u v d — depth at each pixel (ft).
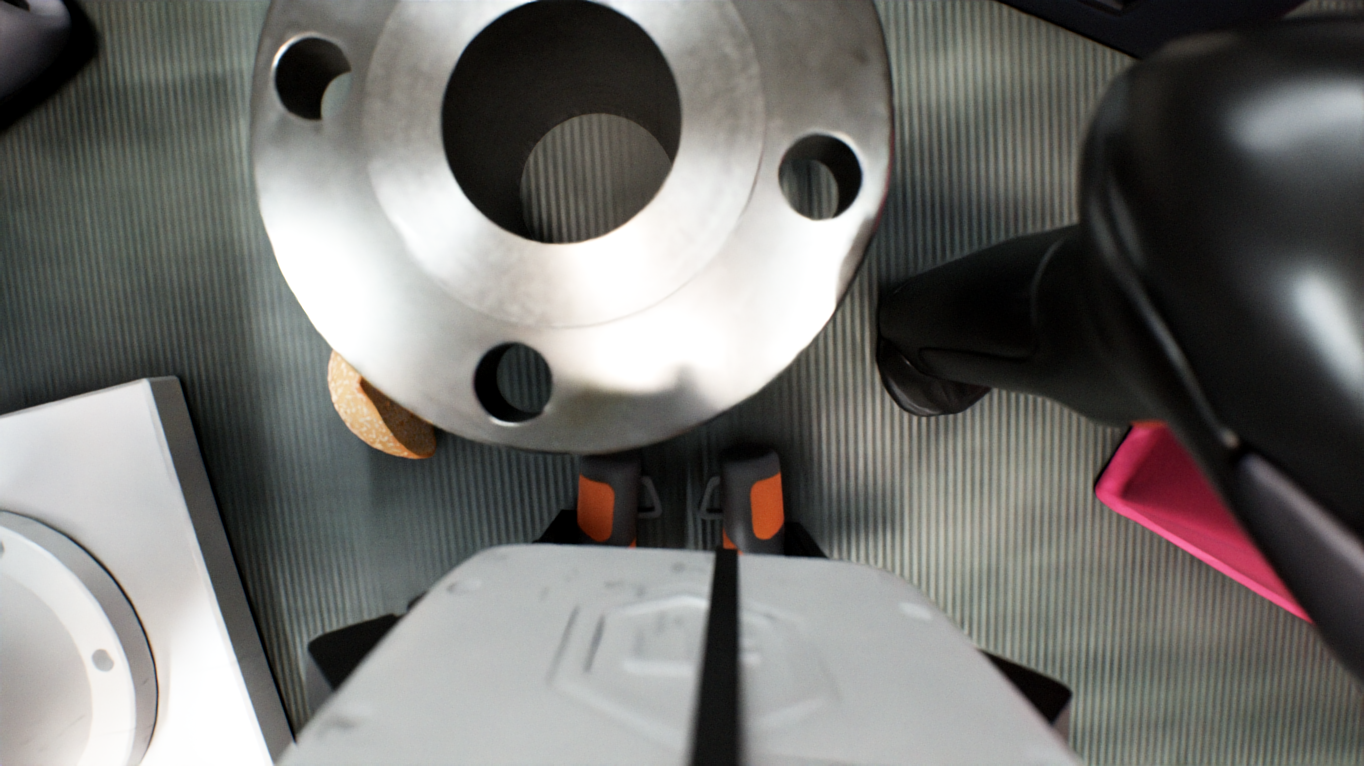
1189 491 0.487
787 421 0.595
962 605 0.610
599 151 0.574
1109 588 0.604
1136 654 0.611
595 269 0.379
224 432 0.613
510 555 0.348
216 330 0.602
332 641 0.351
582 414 0.393
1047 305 0.293
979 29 0.552
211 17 0.570
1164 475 0.521
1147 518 0.542
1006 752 0.184
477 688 0.206
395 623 0.381
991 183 0.567
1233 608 0.603
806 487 0.602
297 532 0.622
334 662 0.327
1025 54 0.553
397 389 0.395
